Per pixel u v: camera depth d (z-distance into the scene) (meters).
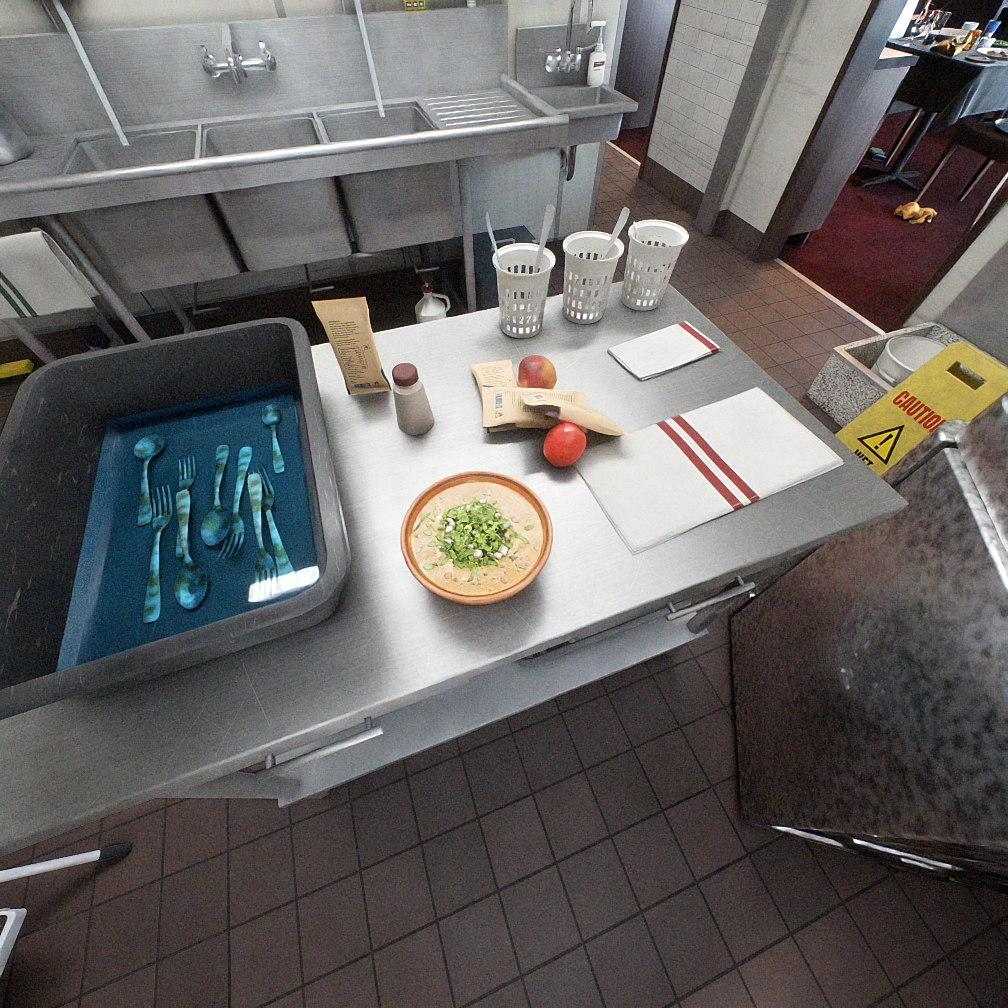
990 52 2.793
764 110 2.471
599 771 1.220
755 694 1.178
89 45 1.478
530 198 2.403
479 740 1.263
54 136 1.584
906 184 3.419
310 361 0.634
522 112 1.742
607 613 0.546
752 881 1.087
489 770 1.221
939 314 2.001
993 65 2.650
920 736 0.673
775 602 1.170
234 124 1.781
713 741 1.262
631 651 1.176
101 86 1.554
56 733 0.470
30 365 2.131
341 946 1.021
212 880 1.088
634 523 0.618
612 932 1.035
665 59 2.994
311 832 1.143
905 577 0.761
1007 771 0.546
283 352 0.715
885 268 2.764
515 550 0.531
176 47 1.545
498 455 0.694
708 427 0.725
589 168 2.387
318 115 1.847
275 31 1.595
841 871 1.098
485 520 0.542
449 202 1.714
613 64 2.061
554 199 2.451
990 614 0.605
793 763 0.962
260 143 1.754
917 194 3.230
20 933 1.034
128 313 1.631
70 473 0.601
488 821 1.156
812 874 1.095
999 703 0.571
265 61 1.610
